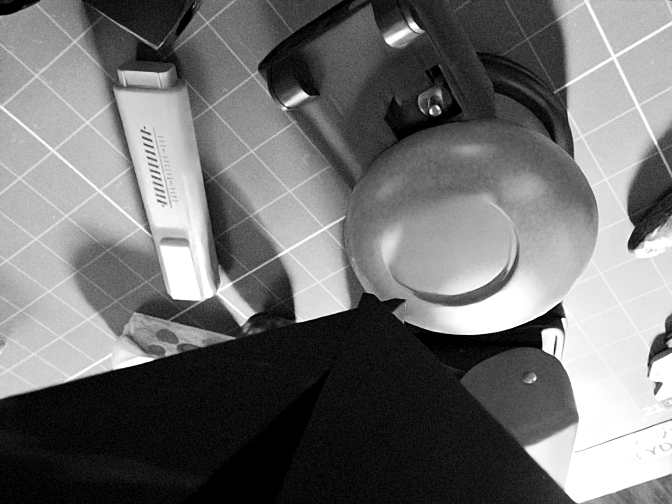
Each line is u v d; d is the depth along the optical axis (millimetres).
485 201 177
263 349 52
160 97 229
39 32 232
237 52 234
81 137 259
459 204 177
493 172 174
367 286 207
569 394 269
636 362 335
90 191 275
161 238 270
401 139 186
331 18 181
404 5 151
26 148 262
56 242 294
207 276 285
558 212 182
